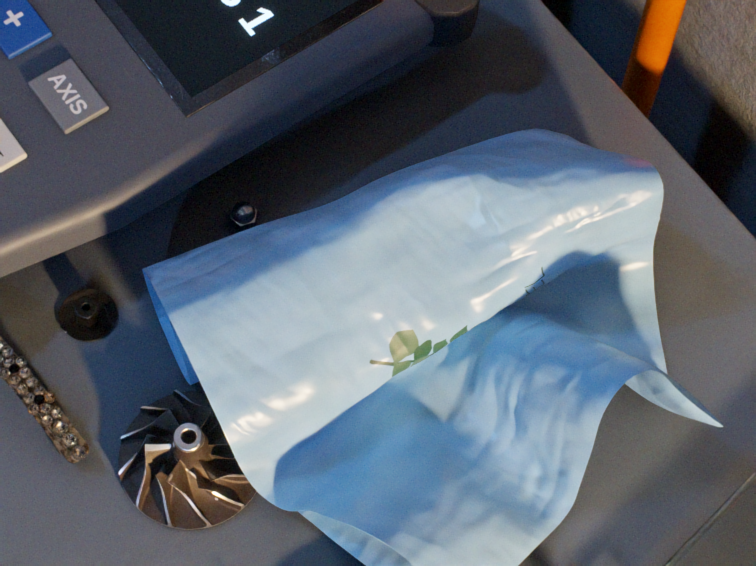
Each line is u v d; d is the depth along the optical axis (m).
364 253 0.746
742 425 0.788
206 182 0.830
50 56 0.802
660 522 0.768
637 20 0.968
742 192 0.972
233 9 0.815
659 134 0.850
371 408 0.783
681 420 0.788
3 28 0.805
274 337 0.739
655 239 0.825
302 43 0.809
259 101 0.796
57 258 0.811
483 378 0.776
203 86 0.797
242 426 0.741
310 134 0.843
